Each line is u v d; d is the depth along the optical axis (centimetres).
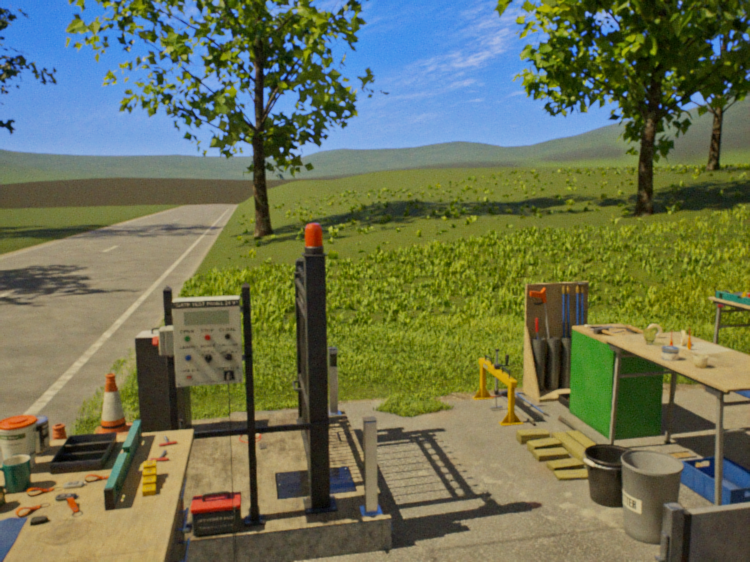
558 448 440.6
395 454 444.6
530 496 382.6
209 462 393.6
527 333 566.7
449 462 430.9
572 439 456.0
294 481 367.0
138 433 245.0
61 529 182.2
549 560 317.1
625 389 461.7
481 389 557.6
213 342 296.6
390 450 451.4
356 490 358.1
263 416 472.2
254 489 319.7
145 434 252.2
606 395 466.4
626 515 338.6
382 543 326.5
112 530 181.4
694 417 509.9
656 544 330.0
